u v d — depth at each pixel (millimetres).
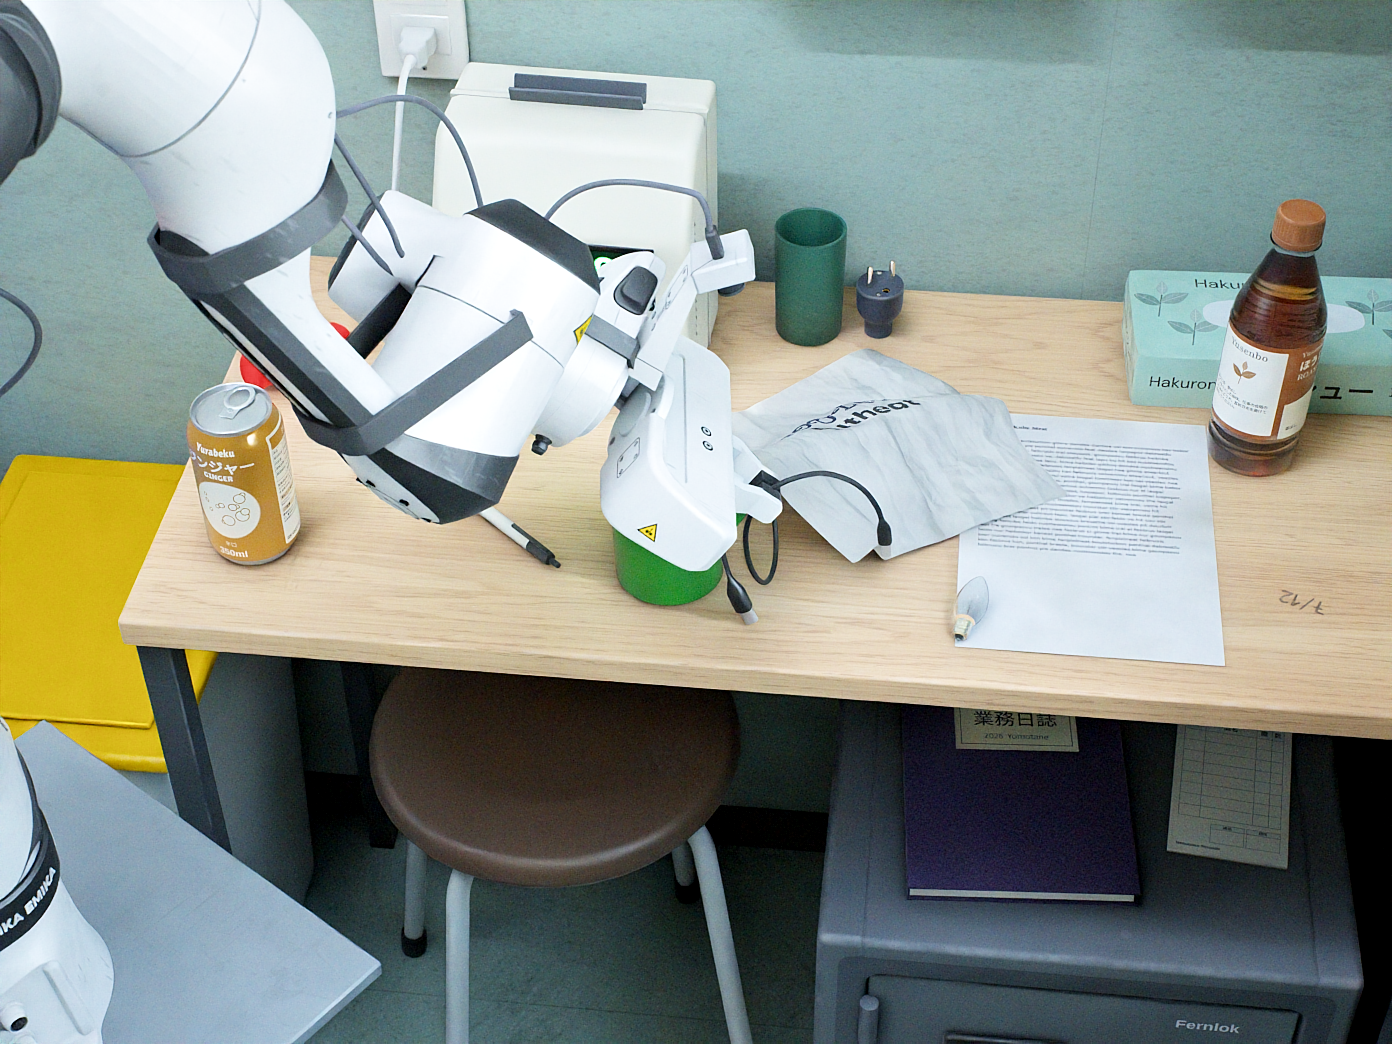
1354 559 1558
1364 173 1696
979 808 1817
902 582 1547
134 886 1466
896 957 1745
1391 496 1606
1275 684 1469
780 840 2289
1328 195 1712
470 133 1593
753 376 1721
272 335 1131
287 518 1553
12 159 965
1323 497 1607
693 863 2287
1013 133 1708
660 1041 2125
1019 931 1744
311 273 1831
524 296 1226
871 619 1520
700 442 1393
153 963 1419
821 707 2155
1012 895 1764
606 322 1346
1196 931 1742
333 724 2255
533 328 1230
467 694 1859
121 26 1001
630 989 2171
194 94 1033
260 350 1142
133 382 1982
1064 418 1676
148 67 1016
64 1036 1360
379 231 1287
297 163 1087
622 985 2174
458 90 1632
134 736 1749
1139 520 1589
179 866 1478
